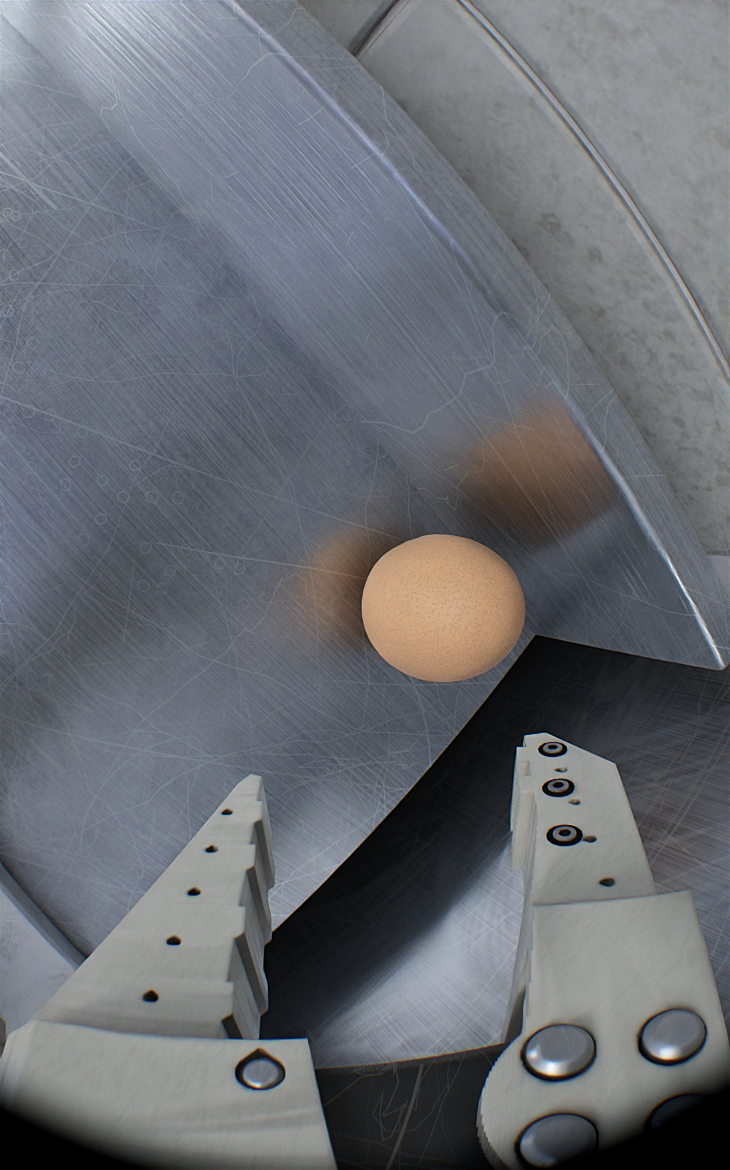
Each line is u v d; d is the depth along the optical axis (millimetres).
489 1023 137
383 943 192
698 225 121
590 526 159
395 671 213
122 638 177
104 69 150
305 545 202
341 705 205
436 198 120
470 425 167
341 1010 172
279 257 170
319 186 135
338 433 208
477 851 206
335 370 197
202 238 191
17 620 164
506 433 158
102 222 177
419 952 179
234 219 170
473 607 162
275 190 147
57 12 139
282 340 201
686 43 89
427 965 172
